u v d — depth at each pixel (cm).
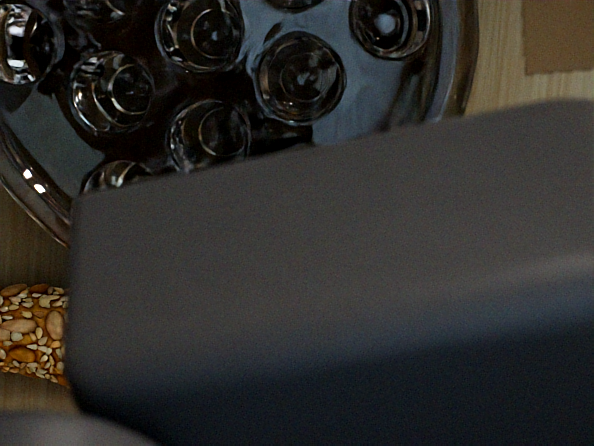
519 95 27.5
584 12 27.2
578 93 27.4
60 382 27.4
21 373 27.7
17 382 29.2
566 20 27.2
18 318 27.2
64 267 28.8
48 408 29.2
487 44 27.4
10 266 28.9
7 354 27.4
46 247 28.7
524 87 27.5
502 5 27.3
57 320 27.1
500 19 27.4
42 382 29.2
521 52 27.4
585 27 27.2
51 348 27.1
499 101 27.6
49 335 27.2
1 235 28.8
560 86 27.4
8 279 28.9
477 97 27.6
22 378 29.2
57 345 27.0
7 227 28.8
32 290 27.8
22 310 27.4
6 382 29.2
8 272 28.9
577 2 27.2
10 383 29.2
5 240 28.8
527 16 27.3
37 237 28.7
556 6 27.2
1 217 28.7
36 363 27.4
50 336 27.2
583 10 27.2
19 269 28.9
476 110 27.6
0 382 29.2
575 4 27.2
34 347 27.2
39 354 27.3
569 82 27.4
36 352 27.3
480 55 27.5
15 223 28.7
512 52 27.4
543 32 27.3
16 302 27.4
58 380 27.4
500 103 27.6
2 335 27.2
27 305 27.3
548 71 27.4
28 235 28.7
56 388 29.2
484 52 27.5
